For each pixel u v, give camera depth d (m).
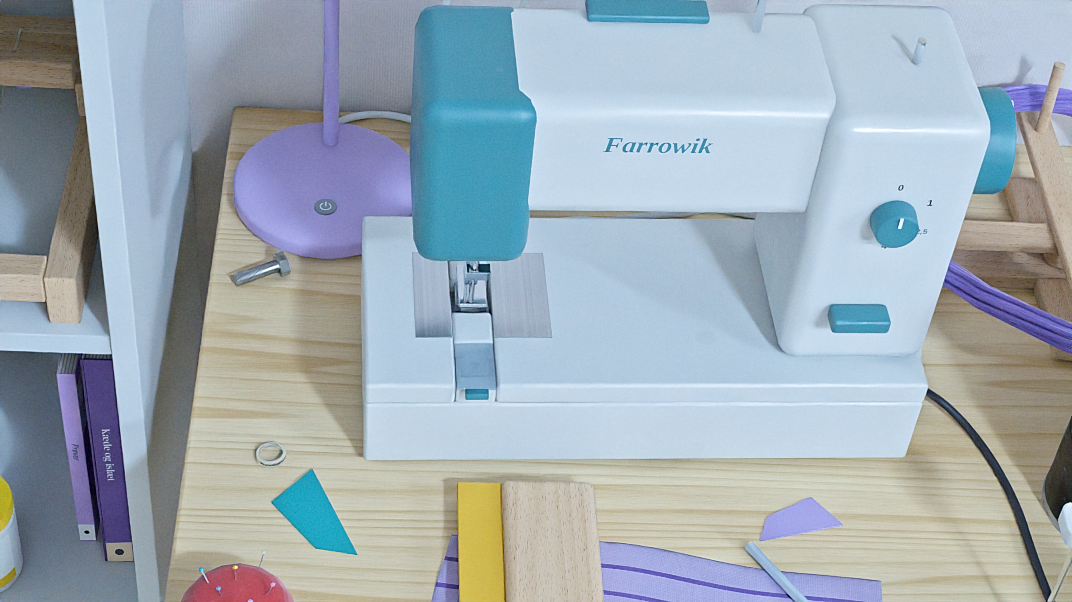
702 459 1.382
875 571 1.323
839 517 1.354
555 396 1.313
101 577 1.619
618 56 1.217
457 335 1.331
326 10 1.464
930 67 1.235
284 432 1.367
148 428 1.420
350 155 1.552
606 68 1.207
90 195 1.372
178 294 1.579
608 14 1.237
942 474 1.391
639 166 1.216
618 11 1.240
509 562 1.275
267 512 1.316
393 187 1.529
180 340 1.608
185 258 1.621
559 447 1.351
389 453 1.342
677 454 1.367
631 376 1.317
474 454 1.350
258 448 1.350
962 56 1.249
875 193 1.228
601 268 1.390
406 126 1.616
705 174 1.225
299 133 1.566
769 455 1.375
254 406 1.382
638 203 1.239
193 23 1.562
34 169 1.451
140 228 1.331
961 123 1.200
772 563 1.311
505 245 1.249
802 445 1.370
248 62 1.591
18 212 1.417
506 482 1.324
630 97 1.190
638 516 1.340
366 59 1.592
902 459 1.398
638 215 1.552
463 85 1.183
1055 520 1.362
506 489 1.319
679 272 1.394
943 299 1.520
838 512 1.357
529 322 1.345
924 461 1.398
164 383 1.508
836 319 1.284
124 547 1.618
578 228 1.418
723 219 1.439
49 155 1.464
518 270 1.381
